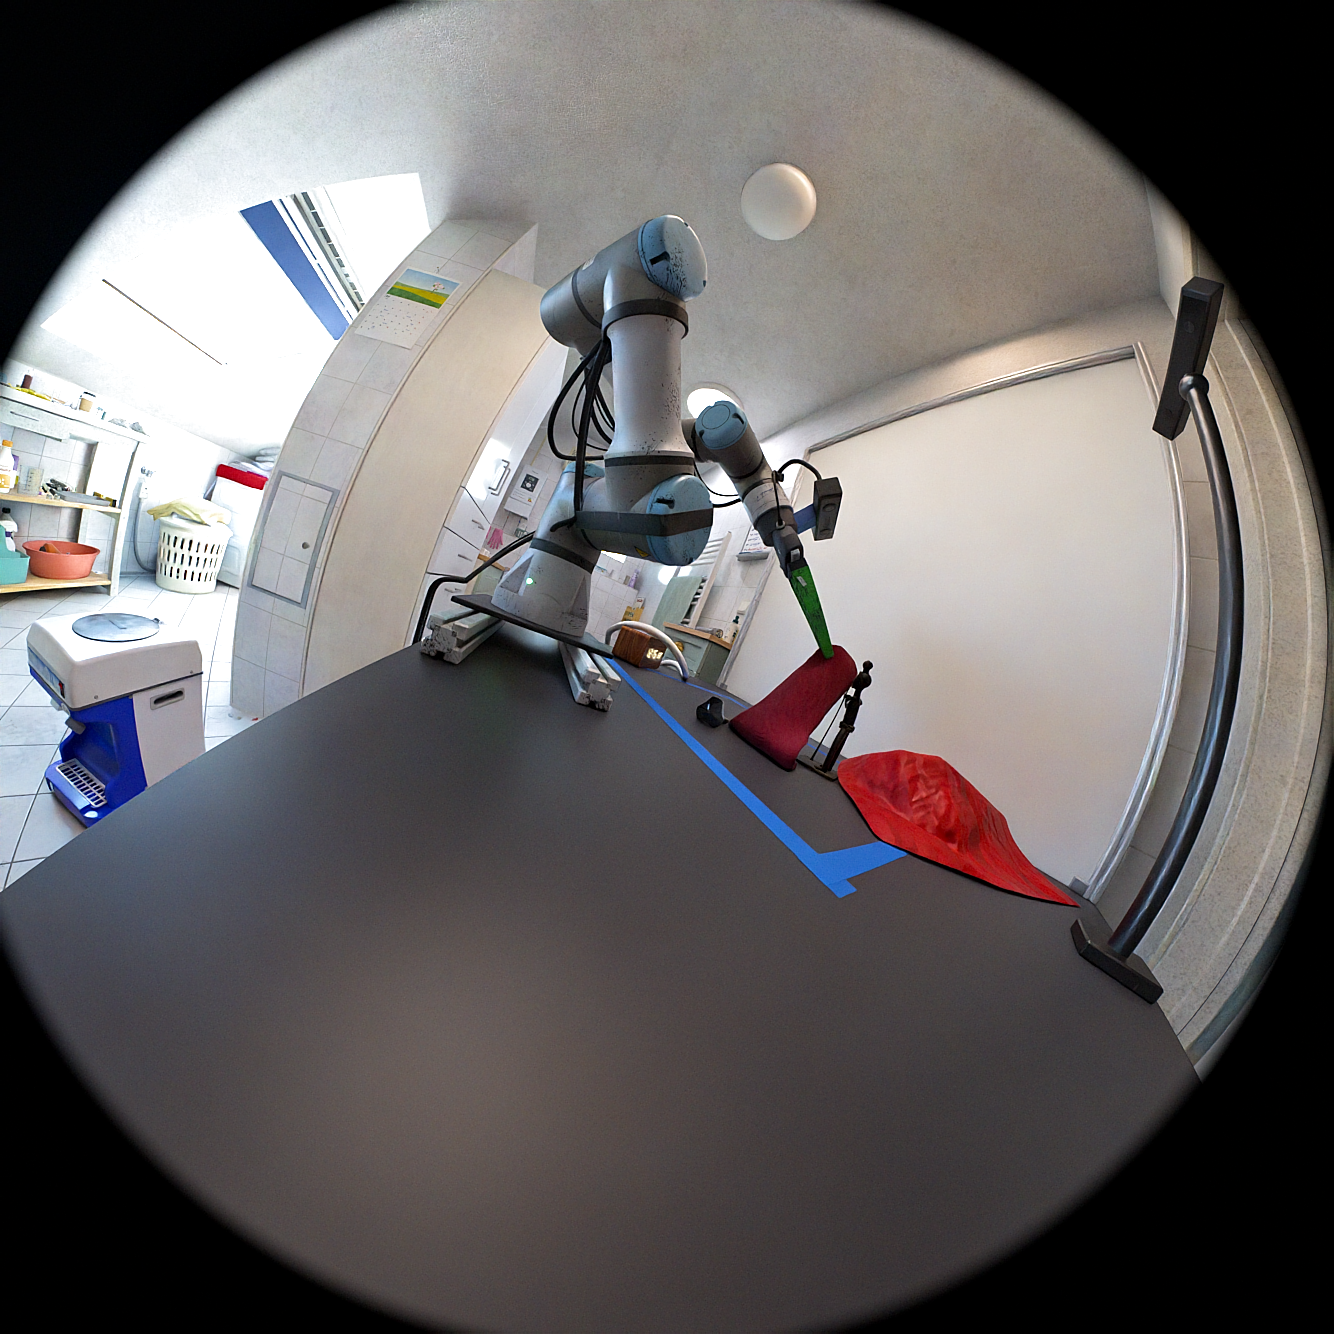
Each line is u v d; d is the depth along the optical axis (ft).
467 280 1.736
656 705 1.101
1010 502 1.035
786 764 0.888
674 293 0.496
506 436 2.899
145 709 0.631
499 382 2.307
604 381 5.455
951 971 0.179
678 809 0.439
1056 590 0.797
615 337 0.596
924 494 1.615
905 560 1.710
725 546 5.291
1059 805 0.612
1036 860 0.615
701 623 5.598
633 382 0.647
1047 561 0.843
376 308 1.483
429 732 0.350
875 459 2.081
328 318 2.161
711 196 1.334
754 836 0.430
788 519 1.131
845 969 0.193
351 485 2.043
